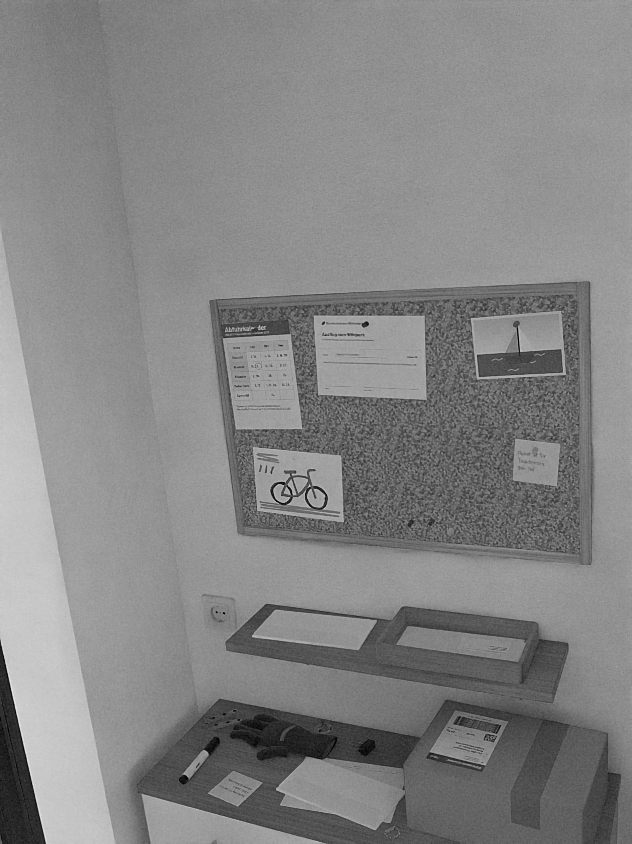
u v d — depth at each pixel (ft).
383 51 4.319
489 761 4.437
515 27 4.017
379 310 4.676
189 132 4.933
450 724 4.794
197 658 6.055
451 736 4.682
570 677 4.824
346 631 5.112
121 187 5.226
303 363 4.974
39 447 4.640
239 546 5.609
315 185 4.685
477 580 4.916
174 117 4.948
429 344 4.604
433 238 4.477
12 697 5.350
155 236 5.232
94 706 5.117
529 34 3.997
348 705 5.580
